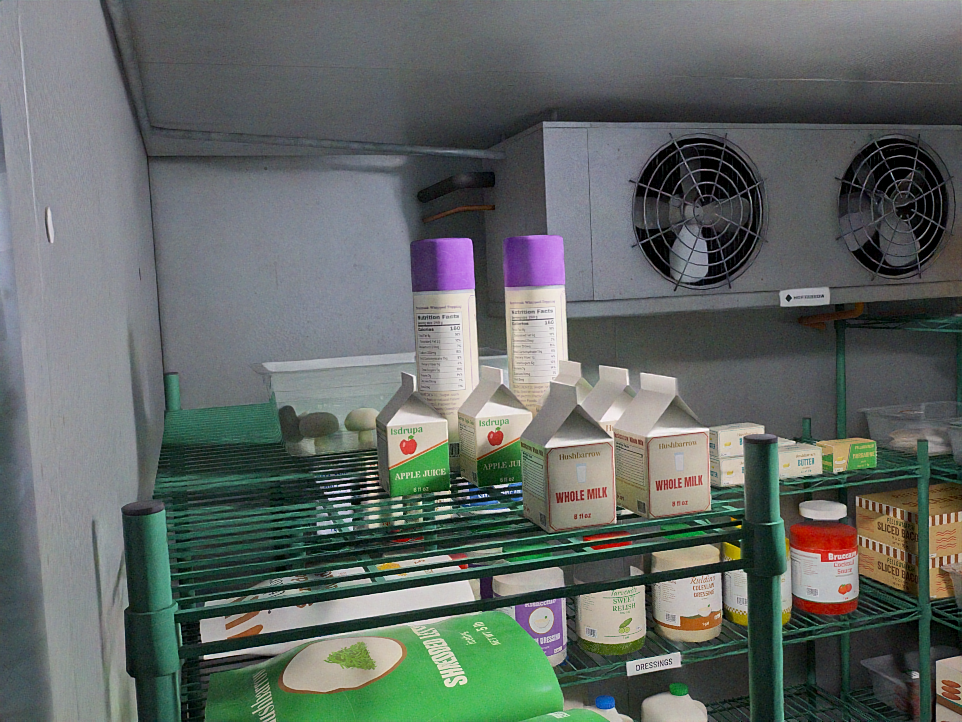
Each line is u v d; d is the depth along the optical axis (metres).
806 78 1.569
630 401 0.801
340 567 0.630
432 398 0.928
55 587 0.394
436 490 0.833
